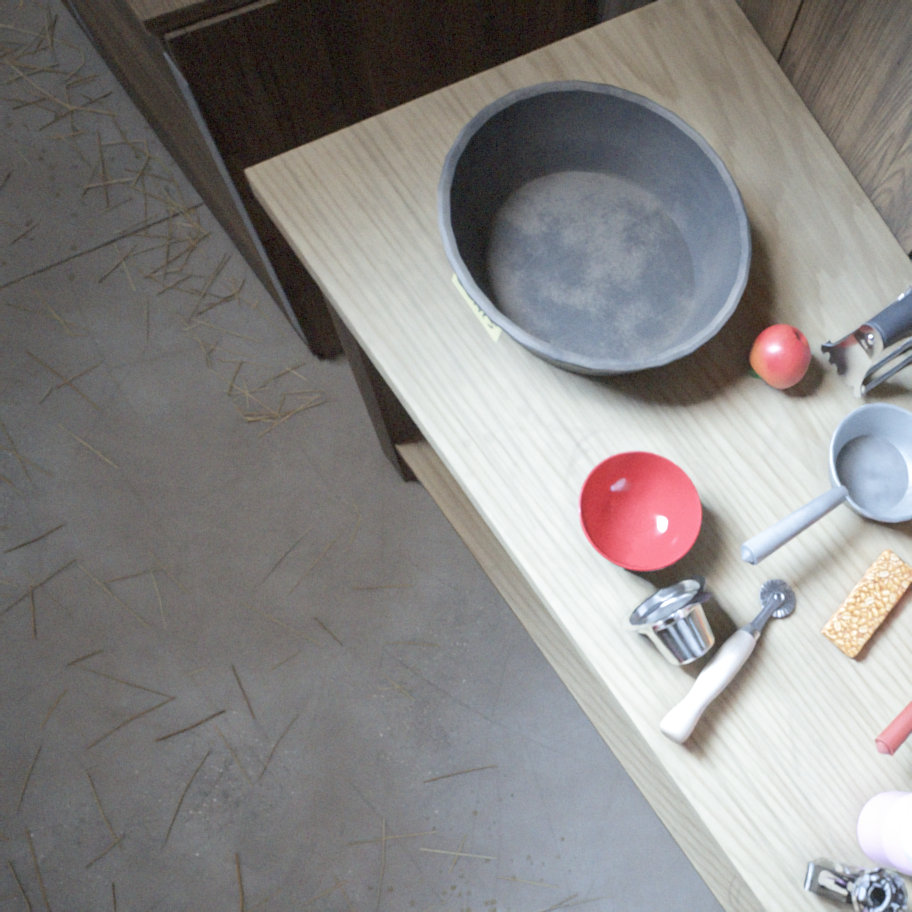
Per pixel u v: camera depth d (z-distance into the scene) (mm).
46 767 1358
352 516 1535
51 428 1427
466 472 810
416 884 1477
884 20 826
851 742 875
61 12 1524
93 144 1507
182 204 1533
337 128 1090
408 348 812
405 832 1484
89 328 1464
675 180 871
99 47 1423
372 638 1515
